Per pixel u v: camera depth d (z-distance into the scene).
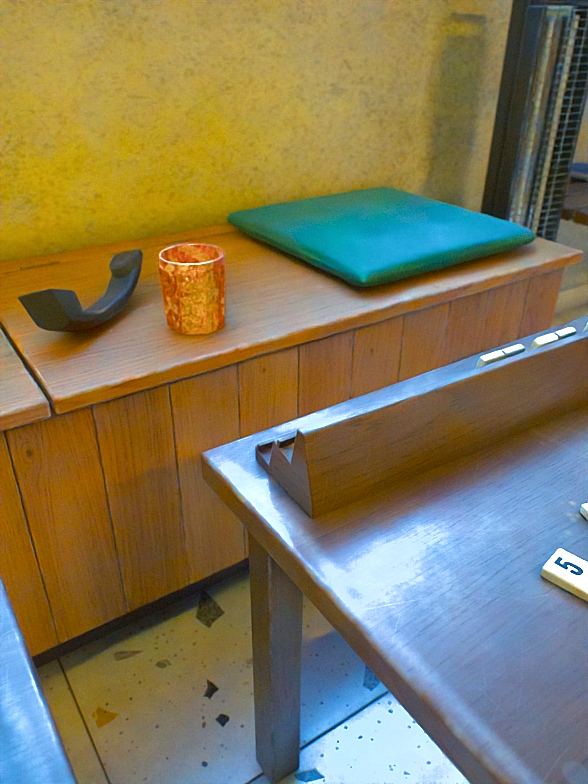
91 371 0.726
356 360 0.948
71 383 0.702
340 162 1.321
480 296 1.047
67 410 0.689
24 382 0.703
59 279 0.971
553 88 1.227
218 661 0.924
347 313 0.869
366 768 0.795
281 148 1.233
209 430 0.849
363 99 1.288
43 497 0.752
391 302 0.903
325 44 1.192
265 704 0.711
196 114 1.113
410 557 0.468
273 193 1.265
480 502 0.521
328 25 1.179
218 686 0.890
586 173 1.584
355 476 0.512
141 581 0.897
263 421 0.896
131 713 0.855
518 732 0.355
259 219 1.109
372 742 0.823
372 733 0.833
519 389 0.590
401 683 0.390
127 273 0.878
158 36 1.026
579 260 1.107
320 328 0.841
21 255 1.052
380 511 0.511
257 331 0.819
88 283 0.958
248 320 0.848
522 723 0.360
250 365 0.841
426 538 0.485
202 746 0.817
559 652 0.400
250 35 1.107
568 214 1.389
